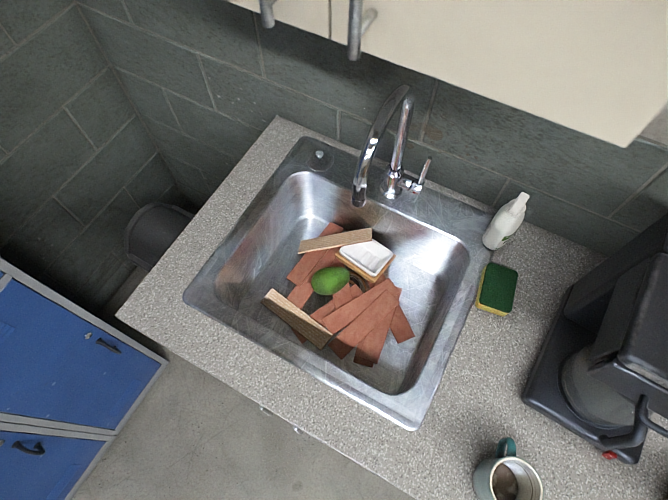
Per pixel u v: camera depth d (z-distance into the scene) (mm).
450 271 1035
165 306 877
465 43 371
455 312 870
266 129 1092
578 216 883
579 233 921
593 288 734
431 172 999
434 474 741
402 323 1031
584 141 737
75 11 1167
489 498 658
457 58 386
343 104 960
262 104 1111
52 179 1331
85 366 1230
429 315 1046
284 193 1037
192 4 942
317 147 1063
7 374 984
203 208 984
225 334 851
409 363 993
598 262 924
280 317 1034
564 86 358
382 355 1002
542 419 781
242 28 925
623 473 742
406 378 952
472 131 841
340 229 1129
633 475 741
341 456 1571
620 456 722
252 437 1600
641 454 755
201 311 870
